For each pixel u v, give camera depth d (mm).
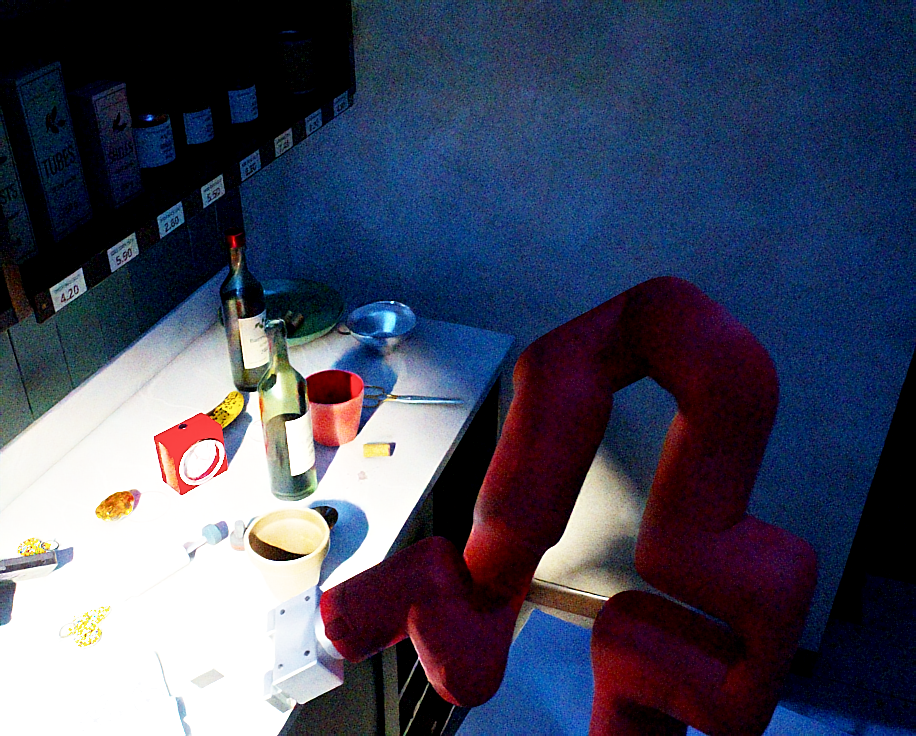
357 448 1603
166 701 1157
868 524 2339
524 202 1962
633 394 2112
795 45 1631
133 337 1709
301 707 1203
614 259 1958
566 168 1892
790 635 806
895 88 1612
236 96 1472
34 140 1108
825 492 2071
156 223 1247
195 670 1222
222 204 1898
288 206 2174
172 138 1350
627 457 2208
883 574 2409
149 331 1743
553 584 2498
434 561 869
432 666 870
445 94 1900
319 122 1617
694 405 791
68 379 1567
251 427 1652
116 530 1437
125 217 1239
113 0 1497
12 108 1084
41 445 1526
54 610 1306
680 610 888
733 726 826
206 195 1342
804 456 2043
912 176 1675
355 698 1436
